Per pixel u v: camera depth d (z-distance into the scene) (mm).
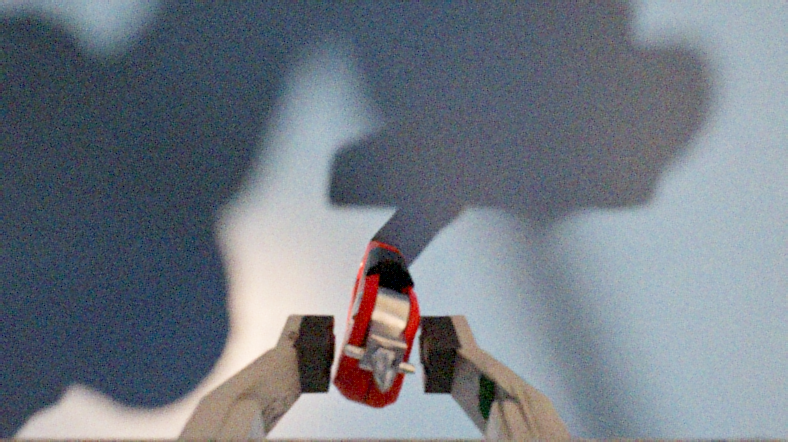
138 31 182
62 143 187
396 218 198
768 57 194
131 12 181
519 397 70
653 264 206
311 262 199
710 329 212
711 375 215
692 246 205
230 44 184
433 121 192
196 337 202
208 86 186
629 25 190
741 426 220
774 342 214
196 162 191
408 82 189
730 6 190
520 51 189
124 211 192
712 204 203
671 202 202
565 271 205
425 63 188
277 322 203
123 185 191
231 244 196
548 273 204
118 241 194
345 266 200
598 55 191
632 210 202
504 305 206
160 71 185
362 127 191
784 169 202
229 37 184
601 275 206
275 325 203
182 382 205
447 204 198
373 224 198
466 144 194
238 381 74
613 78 193
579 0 187
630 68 192
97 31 181
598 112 194
